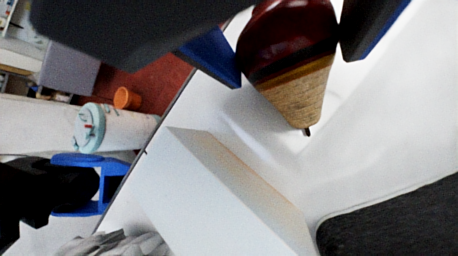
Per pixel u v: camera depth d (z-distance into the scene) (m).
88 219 0.700
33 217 0.251
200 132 0.107
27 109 0.914
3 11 1.192
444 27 0.067
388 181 0.076
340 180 0.085
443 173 0.065
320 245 0.073
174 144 0.073
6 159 0.619
